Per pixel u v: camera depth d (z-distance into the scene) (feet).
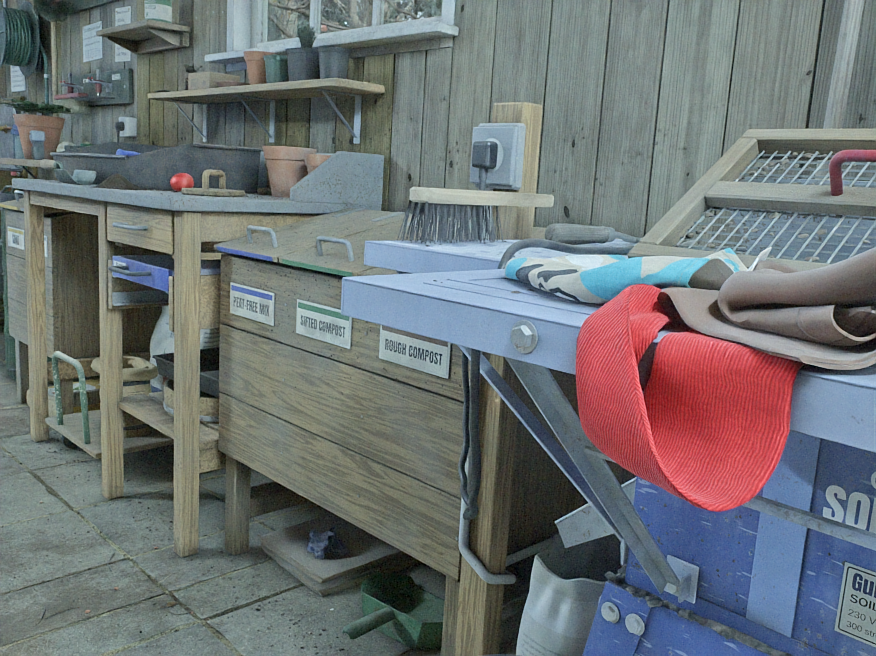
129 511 7.138
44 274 8.484
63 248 8.759
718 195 2.478
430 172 6.726
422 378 4.546
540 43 5.797
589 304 1.795
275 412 5.685
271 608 5.688
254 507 6.528
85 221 8.873
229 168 7.775
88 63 11.641
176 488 6.296
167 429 6.575
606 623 2.612
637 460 1.341
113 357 7.144
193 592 5.837
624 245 3.961
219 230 6.123
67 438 8.519
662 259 1.640
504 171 3.861
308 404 5.381
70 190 7.127
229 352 6.086
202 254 6.212
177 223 5.935
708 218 4.983
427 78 6.664
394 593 5.938
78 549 6.378
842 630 2.132
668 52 5.088
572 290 1.773
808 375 1.226
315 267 5.066
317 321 5.215
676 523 2.467
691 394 1.350
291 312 5.444
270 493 6.635
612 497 2.142
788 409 1.231
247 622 5.495
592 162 5.558
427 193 3.209
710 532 2.387
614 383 1.398
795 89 4.542
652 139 5.216
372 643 5.332
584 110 5.572
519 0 5.904
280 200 6.450
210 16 9.081
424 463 4.587
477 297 1.820
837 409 1.199
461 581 4.446
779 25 4.578
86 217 8.874
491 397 4.174
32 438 8.762
